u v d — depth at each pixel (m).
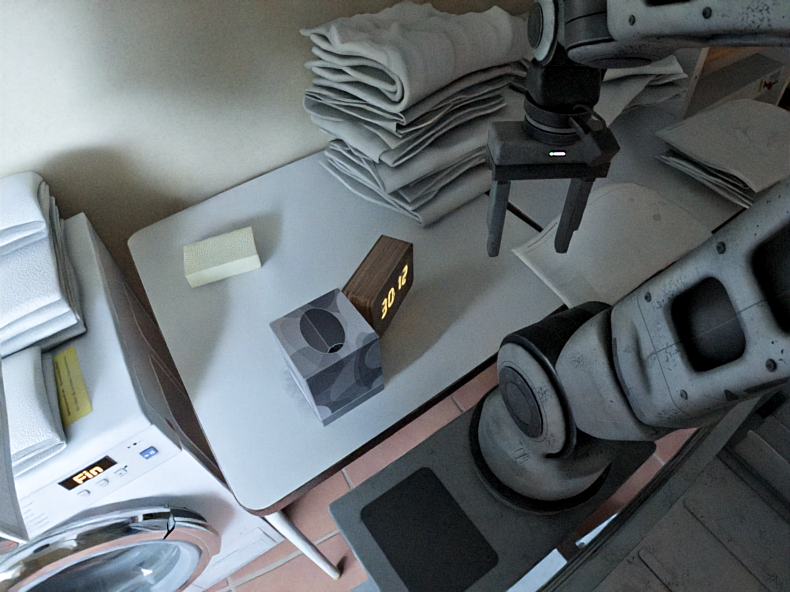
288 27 0.924
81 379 0.583
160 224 0.976
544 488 0.458
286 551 1.179
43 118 0.737
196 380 0.707
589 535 0.893
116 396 0.566
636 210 0.816
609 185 0.876
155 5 0.742
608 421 0.313
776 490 0.445
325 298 0.628
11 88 0.671
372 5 1.004
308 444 0.632
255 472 0.606
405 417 0.658
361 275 0.699
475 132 0.885
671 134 0.979
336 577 1.107
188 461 0.702
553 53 0.366
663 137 0.976
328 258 0.880
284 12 0.898
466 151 0.879
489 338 0.742
